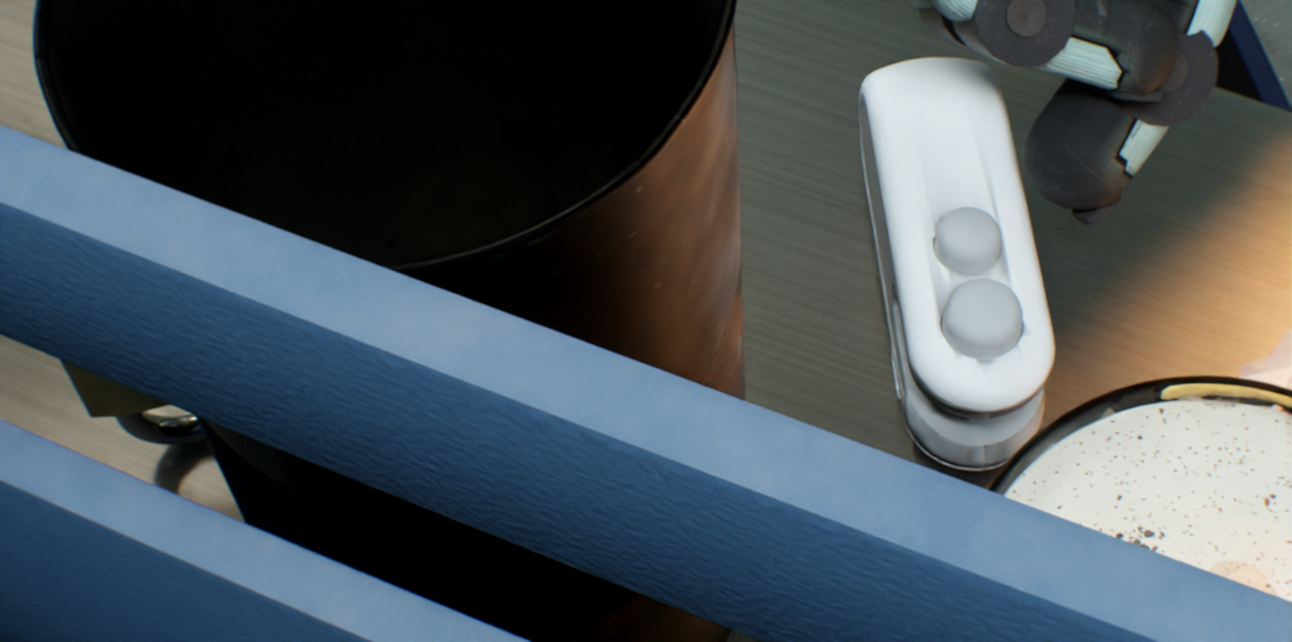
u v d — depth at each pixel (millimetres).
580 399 205
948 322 470
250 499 386
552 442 209
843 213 535
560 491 218
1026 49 456
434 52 418
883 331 518
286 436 237
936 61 514
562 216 299
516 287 308
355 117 426
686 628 442
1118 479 348
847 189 538
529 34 411
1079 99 479
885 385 511
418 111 432
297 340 214
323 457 237
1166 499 345
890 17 563
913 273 484
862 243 531
